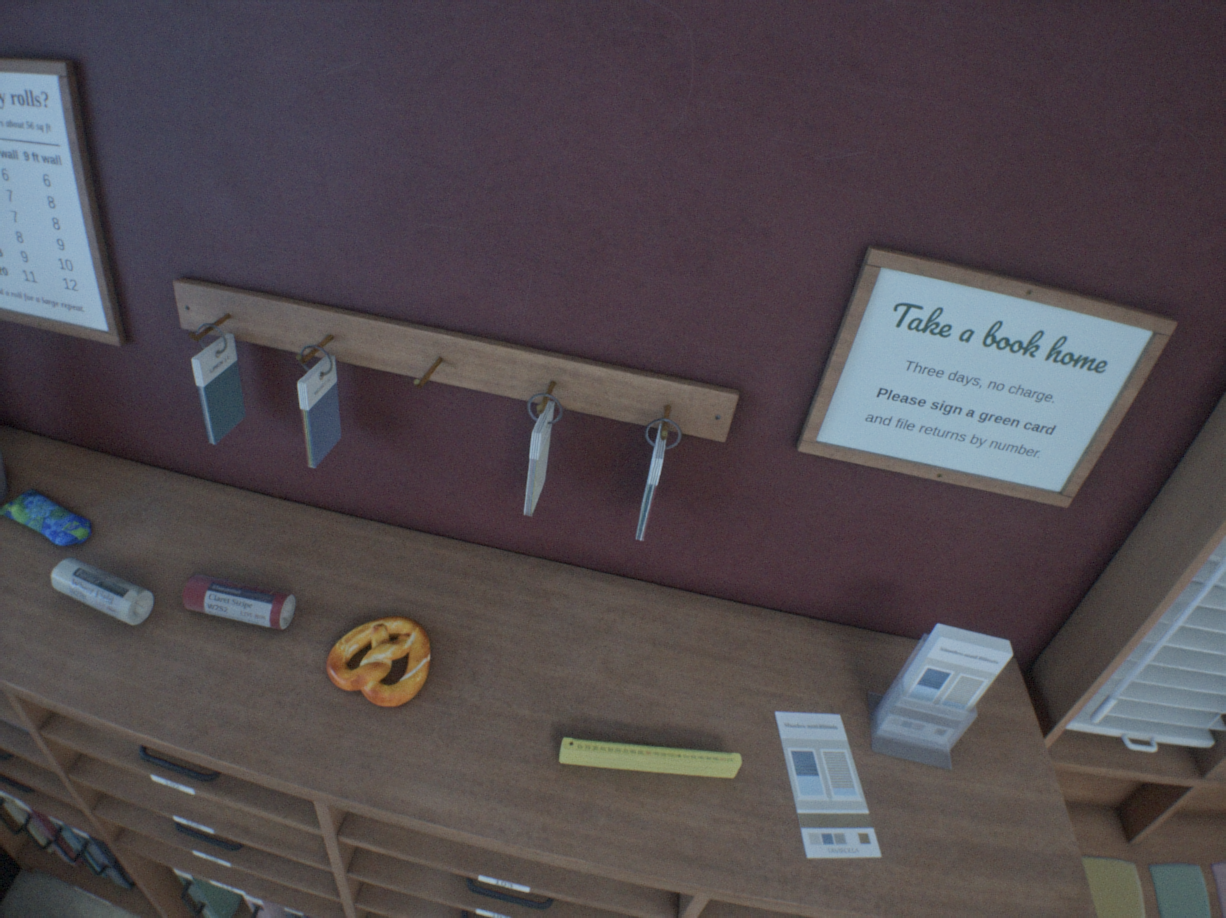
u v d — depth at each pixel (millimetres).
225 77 830
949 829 860
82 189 923
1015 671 1104
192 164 900
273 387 1081
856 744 958
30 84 856
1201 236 740
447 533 1190
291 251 948
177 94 850
